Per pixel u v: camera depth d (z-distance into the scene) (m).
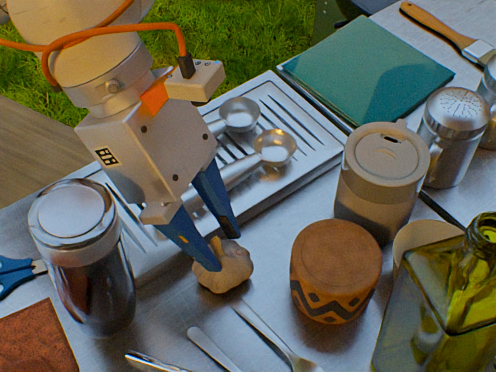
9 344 0.638
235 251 0.663
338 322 0.656
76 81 0.513
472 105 0.702
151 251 0.684
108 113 0.536
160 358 0.635
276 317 0.664
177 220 0.589
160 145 0.549
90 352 0.638
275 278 0.693
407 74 0.881
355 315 0.655
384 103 0.845
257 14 2.299
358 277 0.620
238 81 2.113
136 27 0.464
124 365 0.631
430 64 0.895
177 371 0.616
